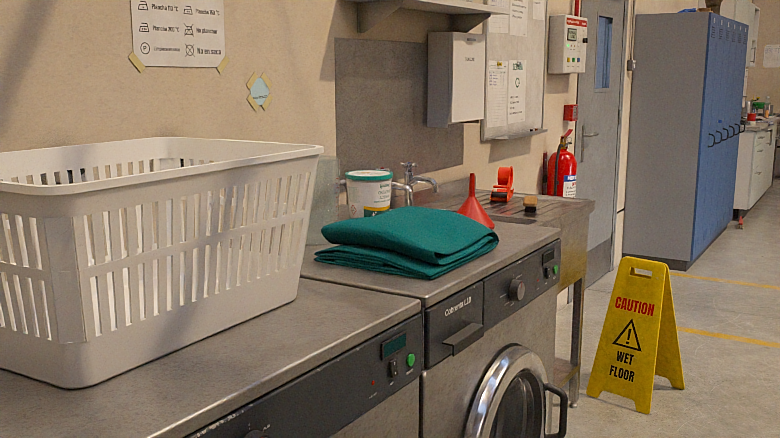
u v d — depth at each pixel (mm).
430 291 1388
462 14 3019
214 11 1957
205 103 1965
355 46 2500
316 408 1099
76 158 1320
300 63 2273
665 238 5444
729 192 6554
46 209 873
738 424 3080
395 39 2707
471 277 1509
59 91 1609
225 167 1085
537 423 1852
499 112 3498
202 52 1937
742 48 6363
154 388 966
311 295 1364
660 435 2988
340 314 1258
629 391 3227
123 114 1753
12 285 949
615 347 3295
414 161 2903
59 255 893
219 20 1975
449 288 1430
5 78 1506
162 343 1061
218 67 1989
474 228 1676
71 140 1645
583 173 4672
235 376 1004
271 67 2166
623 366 3259
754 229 6836
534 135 3928
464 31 3026
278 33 2177
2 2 1486
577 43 4079
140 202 968
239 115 2076
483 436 1546
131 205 956
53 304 916
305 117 2319
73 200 879
